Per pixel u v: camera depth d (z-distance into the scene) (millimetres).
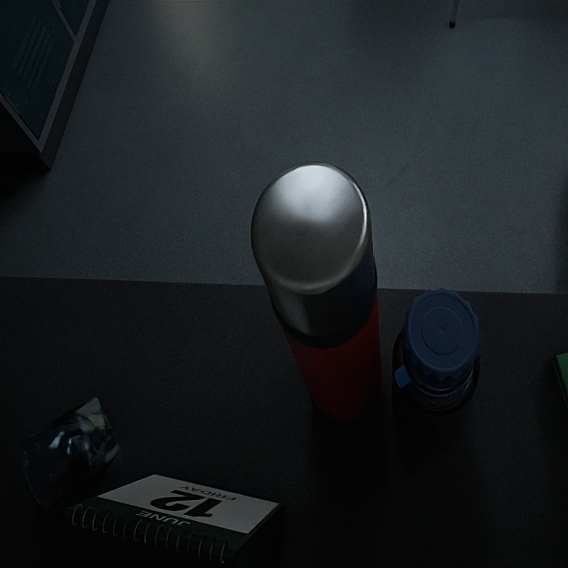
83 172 1830
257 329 554
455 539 453
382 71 1888
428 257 1556
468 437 487
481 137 1721
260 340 549
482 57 1867
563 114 1726
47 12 1778
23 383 555
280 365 535
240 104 1890
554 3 1944
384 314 547
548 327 524
